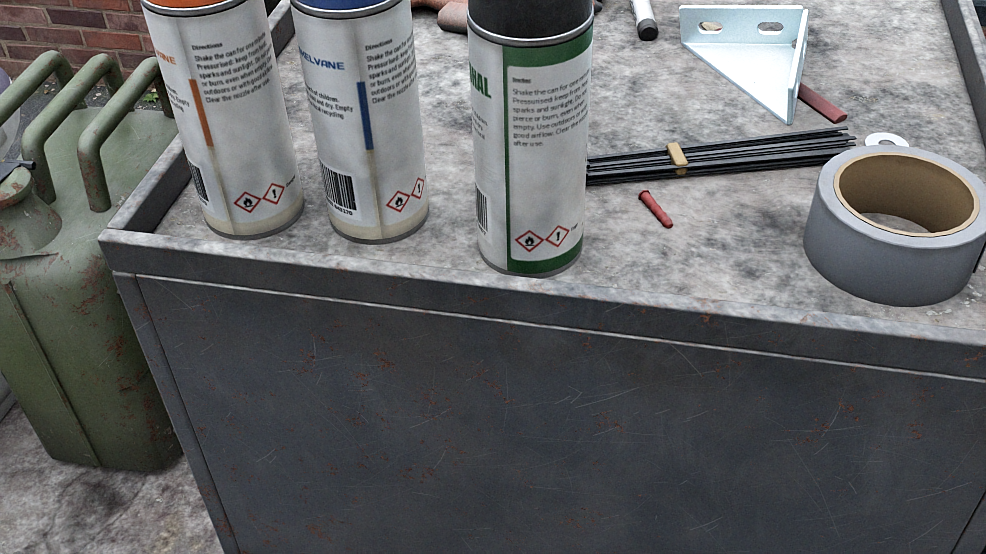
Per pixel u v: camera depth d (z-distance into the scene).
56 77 1.013
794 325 0.519
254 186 0.597
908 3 0.833
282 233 0.627
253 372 0.646
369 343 0.602
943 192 0.588
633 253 0.602
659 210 0.625
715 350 0.544
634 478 0.640
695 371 0.559
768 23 0.814
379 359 0.610
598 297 0.537
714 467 0.615
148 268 0.596
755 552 0.669
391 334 0.592
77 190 0.925
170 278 0.600
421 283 0.556
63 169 0.953
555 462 0.646
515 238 0.567
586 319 0.548
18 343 0.928
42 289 0.868
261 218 0.614
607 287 0.542
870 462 0.581
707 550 0.679
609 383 0.581
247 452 0.715
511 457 0.652
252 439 0.701
